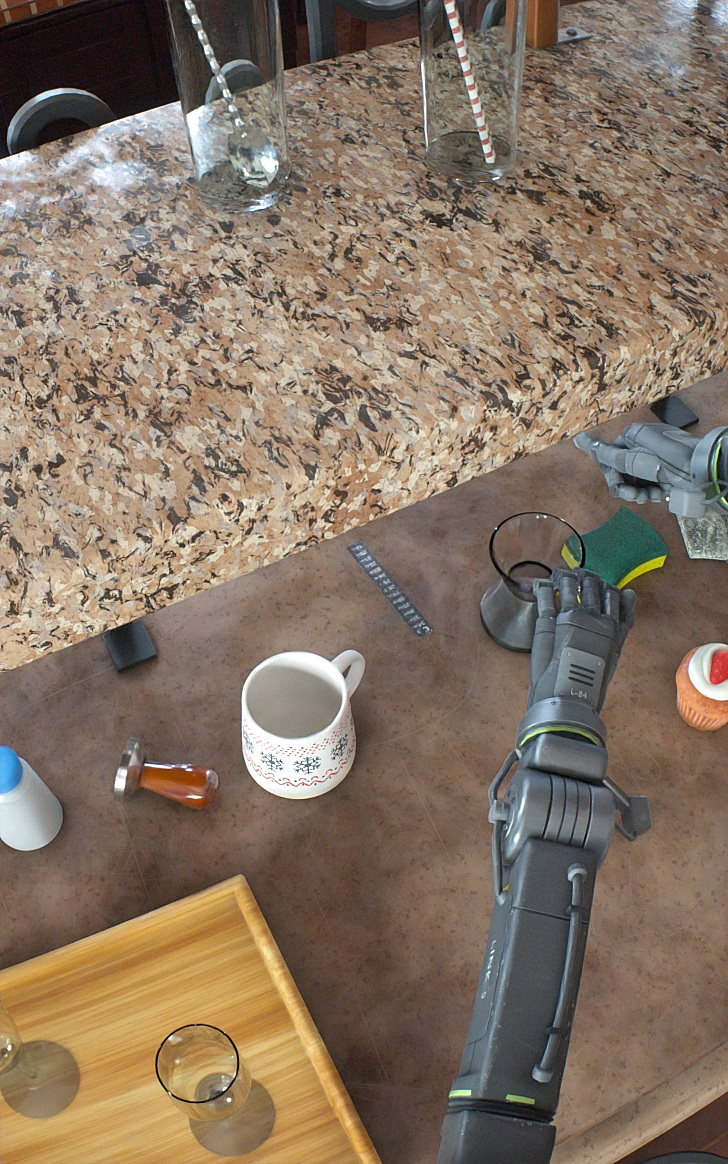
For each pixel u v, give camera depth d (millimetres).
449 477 472
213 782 876
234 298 518
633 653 917
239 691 967
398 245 527
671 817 811
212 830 884
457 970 769
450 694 927
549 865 606
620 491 789
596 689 700
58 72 2731
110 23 2670
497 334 473
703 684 816
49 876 880
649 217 516
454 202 545
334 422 453
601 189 537
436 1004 755
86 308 532
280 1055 745
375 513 470
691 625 923
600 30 668
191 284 530
